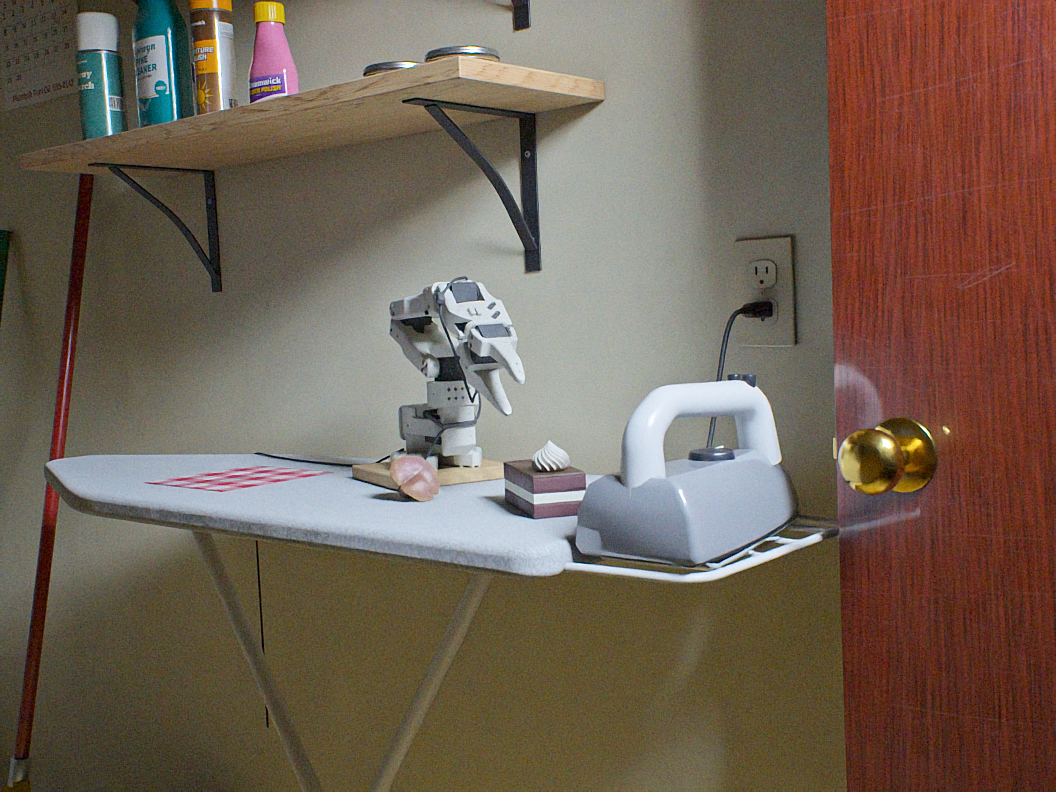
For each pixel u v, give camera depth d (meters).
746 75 1.280
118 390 2.139
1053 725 0.945
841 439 1.057
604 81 1.400
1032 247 0.926
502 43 1.496
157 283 2.032
